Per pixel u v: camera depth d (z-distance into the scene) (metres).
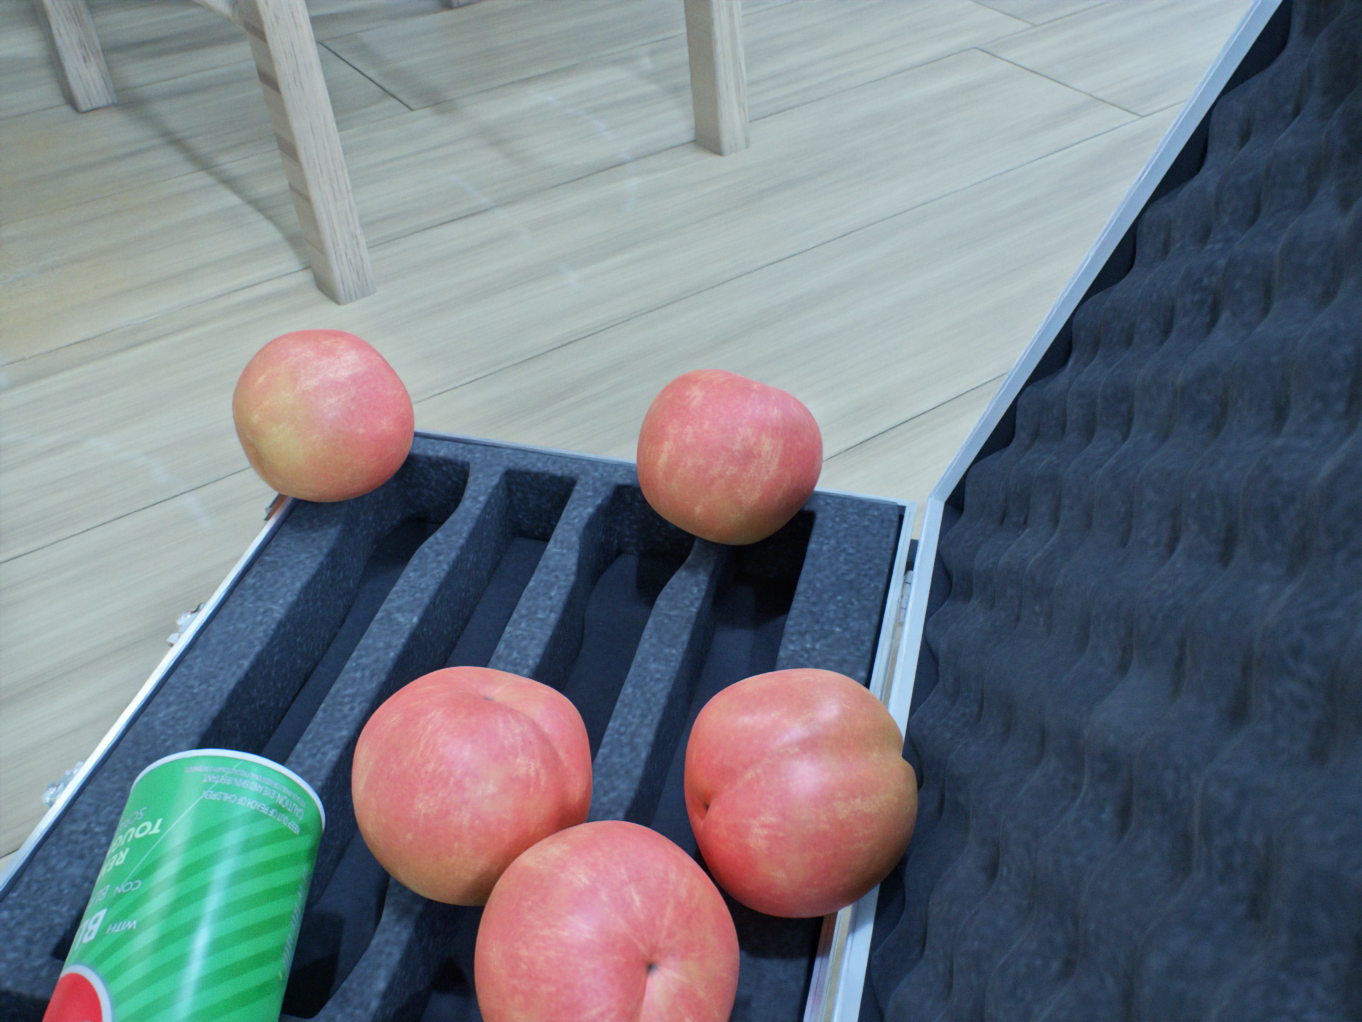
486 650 0.641
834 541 0.624
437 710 0.447
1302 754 0.271
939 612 0.572
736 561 0.671
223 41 1.266
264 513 0.737
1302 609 0.282
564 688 0.621
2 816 0.584
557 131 1.104
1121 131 1.082
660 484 0.585
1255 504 0.323
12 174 1.060
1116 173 1.027
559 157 1.068
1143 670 0.353
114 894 0.414
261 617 0.595
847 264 0.931
